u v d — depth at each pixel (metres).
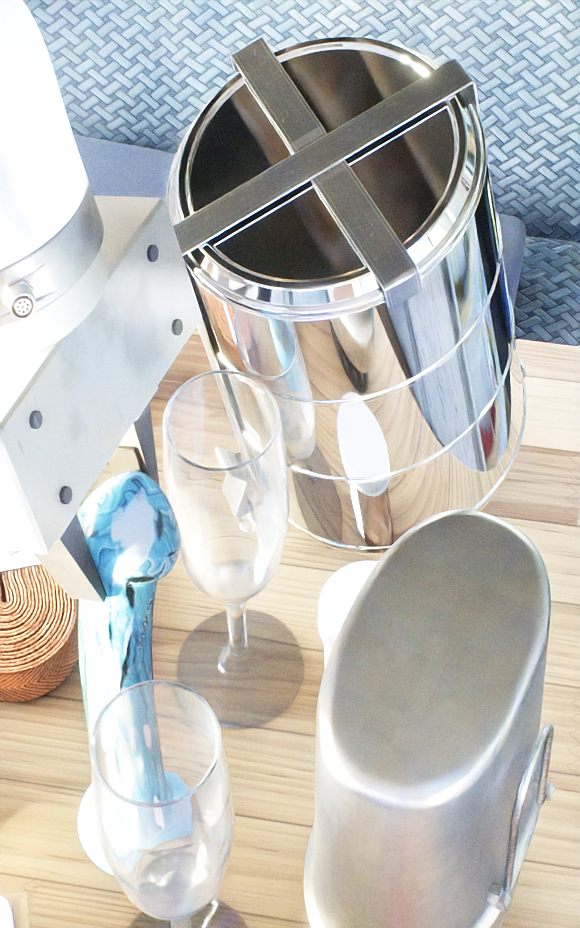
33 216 0.657
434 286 0.774
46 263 0.667
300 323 0.769
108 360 0.714
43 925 0.867
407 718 0.673
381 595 0.702
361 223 0.772
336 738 0.669
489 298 0.818
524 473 1.002
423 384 0.812
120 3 1.446
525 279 1.459
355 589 0.861
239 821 0.893
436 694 0.678
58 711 0.930
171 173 0.818
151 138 1.530
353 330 0.772
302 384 0.803
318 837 0.717
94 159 1.463
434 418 0.833
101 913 0.870
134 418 0.732
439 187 0.776
